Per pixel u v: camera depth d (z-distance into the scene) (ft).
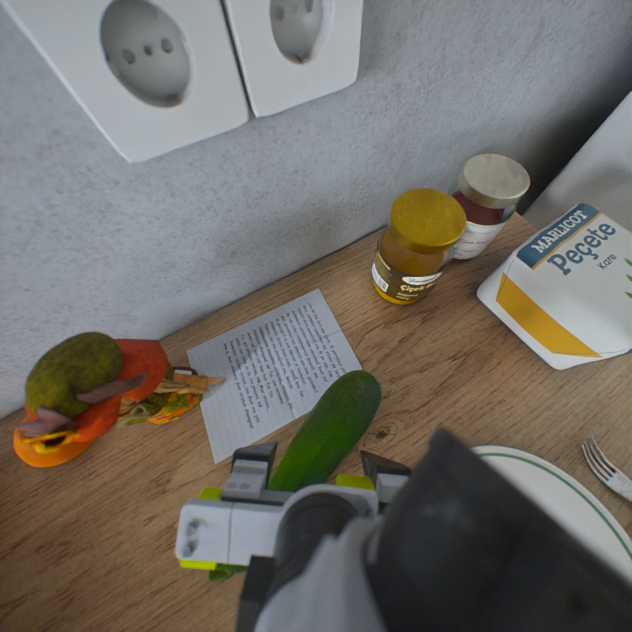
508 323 0.944
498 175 0.844
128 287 0.755
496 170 0.854
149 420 0.816
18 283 0.593
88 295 0.709
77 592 0.703
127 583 0.707
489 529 0.186
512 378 0.900
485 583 0.174
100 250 0.629
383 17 0.548
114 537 0.751
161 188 0.590
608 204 1.188
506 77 0.868
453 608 0.175
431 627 0.177
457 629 0.170
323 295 1.067
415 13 0.574
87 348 0.528
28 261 0.568
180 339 1.006
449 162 1.084
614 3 0.854
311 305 1.048
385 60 0.621
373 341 0.975
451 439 0.242
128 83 0.431
